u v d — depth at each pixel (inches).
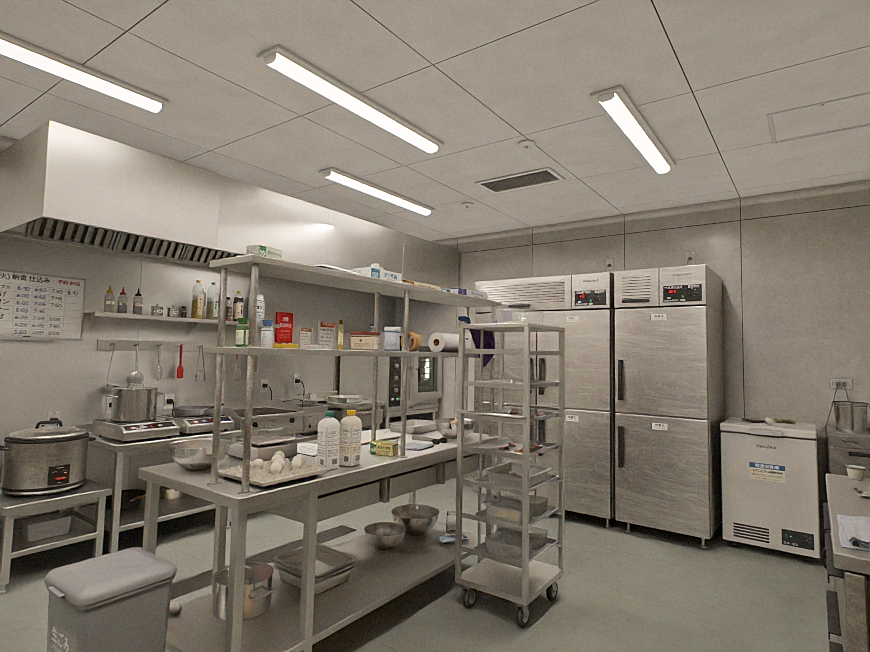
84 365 142.48
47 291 135.77
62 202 107.05
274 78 98.65
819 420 150.15
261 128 120.90
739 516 140.00
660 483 144.42
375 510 167.85
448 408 226.05
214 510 164.63
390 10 78.43
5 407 128.53
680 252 174.95
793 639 95.85
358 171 148.06
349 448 87.72
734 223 166.12
